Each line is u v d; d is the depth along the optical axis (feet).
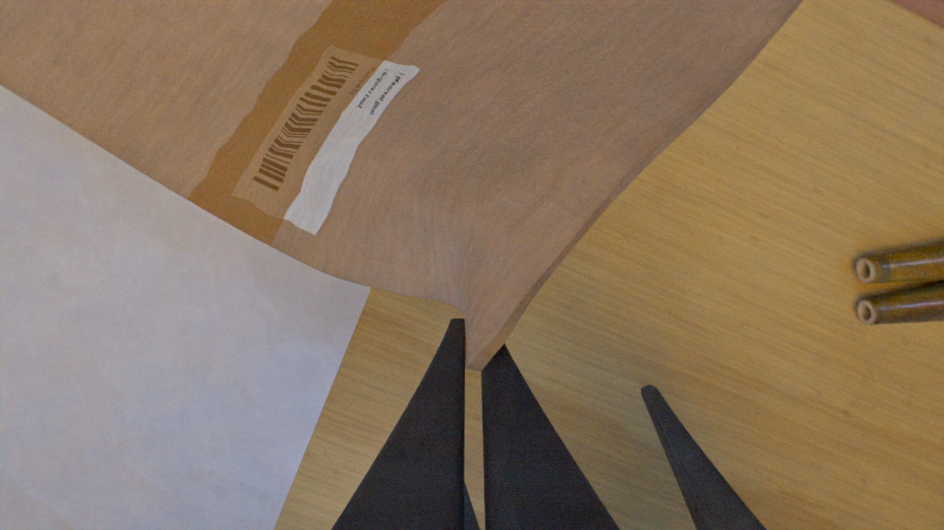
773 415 1.142
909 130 1.102
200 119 0.896
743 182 1.085
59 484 1.036
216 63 0.920
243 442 1.056
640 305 1.094
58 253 0.993
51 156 0.976
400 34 0.866
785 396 1.139
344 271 0.725
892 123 1.098
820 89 1.079
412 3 0.897
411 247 0.682
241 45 0.925
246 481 1.064
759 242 1.101
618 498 1.132
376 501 0.403
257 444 1.059
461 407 0.491
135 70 0.920
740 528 0.695
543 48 0.784
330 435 1.070
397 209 0.689
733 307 1.110
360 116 0.797
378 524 0.386
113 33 0.924
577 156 0.602
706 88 0.688
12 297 0.995
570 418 1.106
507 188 0.589
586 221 0.545
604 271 1.081
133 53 0.923
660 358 1.109
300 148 0.821
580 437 1.112
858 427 1.160
